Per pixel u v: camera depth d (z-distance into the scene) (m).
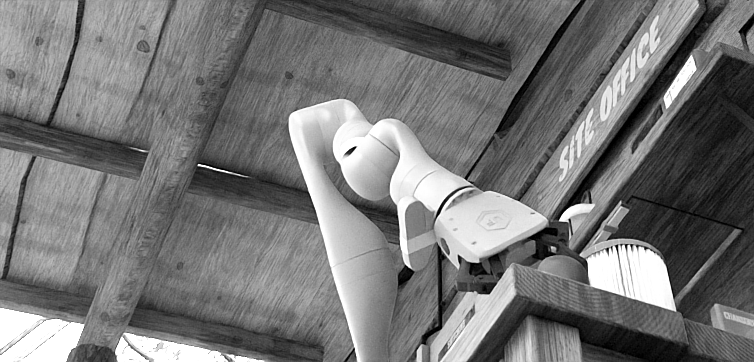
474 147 2.919
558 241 1.175
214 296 3.340
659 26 1.936
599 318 0.924
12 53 2.684
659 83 1.943
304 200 2.988
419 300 2.836
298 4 2.491
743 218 1.535
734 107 1.379
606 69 2.176
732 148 1.453
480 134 2.888
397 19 2.597
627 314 0.941
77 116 2.829
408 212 1.209
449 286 2.635
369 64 2.720
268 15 2.622
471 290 1.135
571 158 2.114
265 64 2.720
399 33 2.562
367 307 1.577
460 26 2.645
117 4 2.588
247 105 2.812
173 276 3.266
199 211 3.077
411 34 2.577
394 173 1.313
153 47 2.662
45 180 2.987
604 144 2.015
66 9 2.583
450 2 2.604
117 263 2.908
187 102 2.510
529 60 2.719
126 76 2.729
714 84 1.385
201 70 2.446
